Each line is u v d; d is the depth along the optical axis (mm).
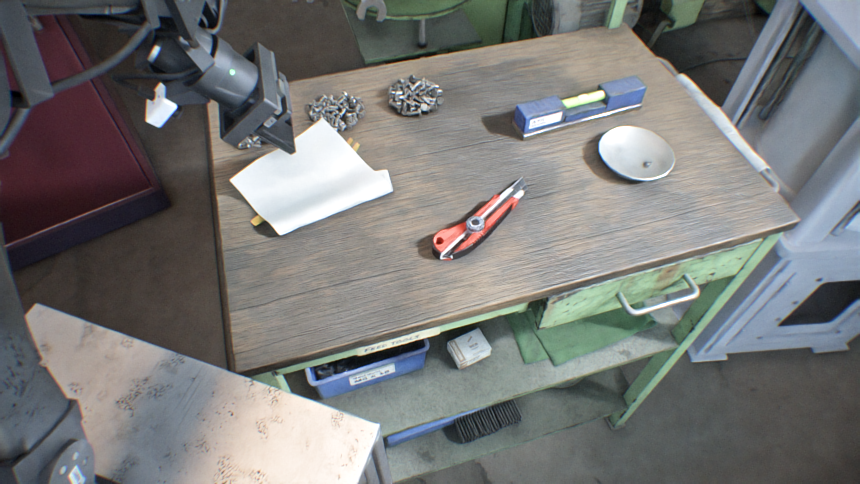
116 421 521
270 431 518
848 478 1286
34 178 1413
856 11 931
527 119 769
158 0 454
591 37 951
